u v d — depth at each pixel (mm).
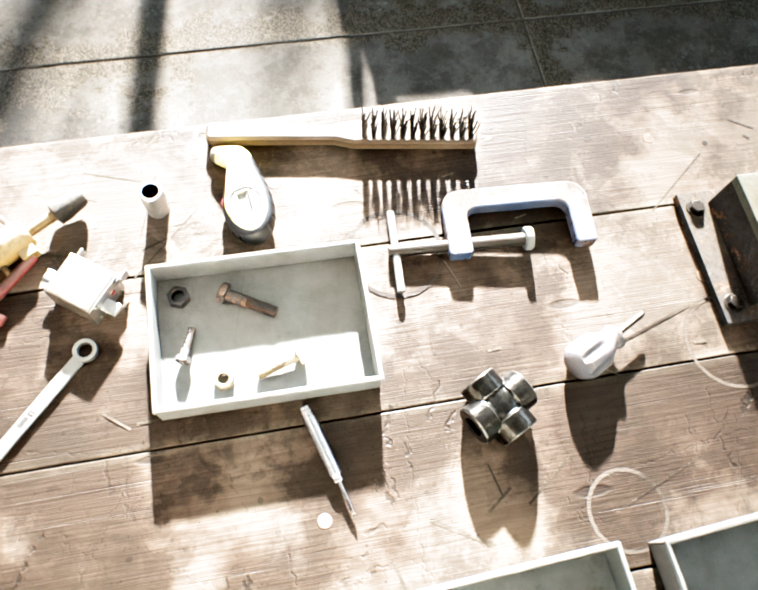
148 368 626
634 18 2024
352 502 591
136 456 595
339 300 659
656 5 2050
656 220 717
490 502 598
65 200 657
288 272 667
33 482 583
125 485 586
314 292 660
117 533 571
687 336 668
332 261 674
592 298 679
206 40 1901
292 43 1919
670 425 634
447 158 731
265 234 661
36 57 1846
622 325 651
